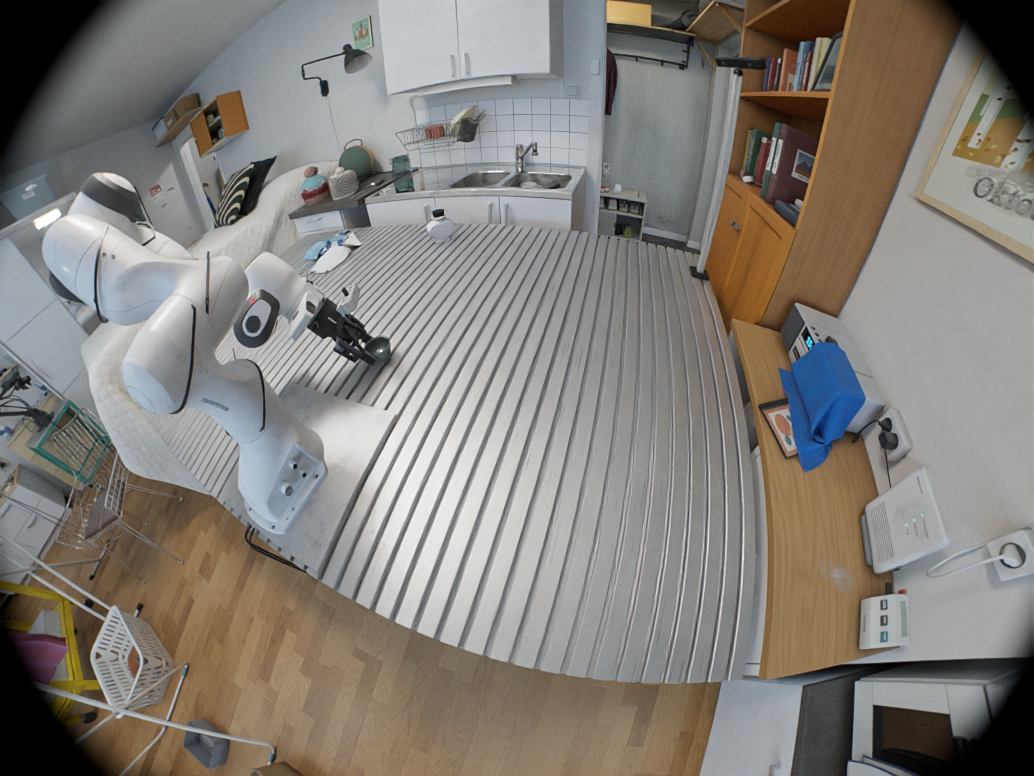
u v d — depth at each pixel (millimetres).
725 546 413
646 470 513
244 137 1446
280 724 530
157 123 992
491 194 1198
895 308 426
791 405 600
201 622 723
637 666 310
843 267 577
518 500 489
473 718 702
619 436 558
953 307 239
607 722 674
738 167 1032
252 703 553
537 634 354
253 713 522
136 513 985
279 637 803
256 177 1304
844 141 344
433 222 1028
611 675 305
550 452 543
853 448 514
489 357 690
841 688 275
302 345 750
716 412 582
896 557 264
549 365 673
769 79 622
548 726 681
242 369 346
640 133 2208
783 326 750
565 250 1007
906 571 265
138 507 1017
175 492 1157
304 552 403
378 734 608
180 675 498
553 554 432
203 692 494
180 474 932
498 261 981
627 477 519
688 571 395
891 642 184
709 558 403
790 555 397
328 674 746
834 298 656
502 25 741
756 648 338
